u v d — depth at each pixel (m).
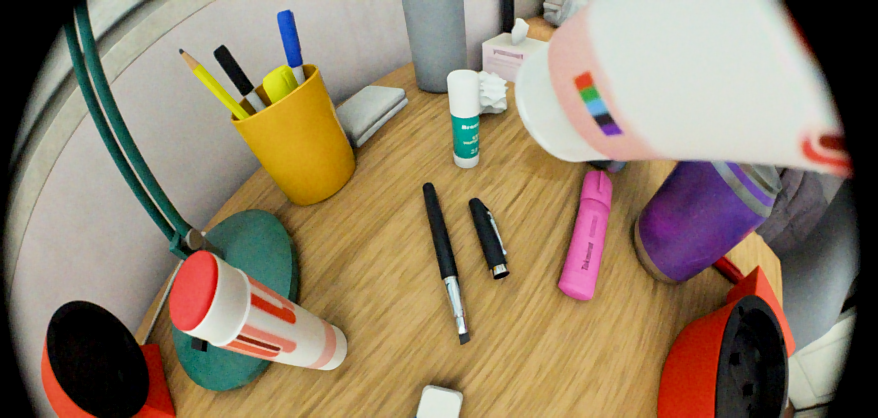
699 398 0.069
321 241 0.192
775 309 0.063
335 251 0.186
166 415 0.115
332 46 0.247
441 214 0.179
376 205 0.202
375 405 0.132
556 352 0.135
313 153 0.172
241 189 0.244
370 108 0.239
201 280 0.059
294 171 0.175
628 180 0.188
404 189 0.206
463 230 0.182
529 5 0.437
